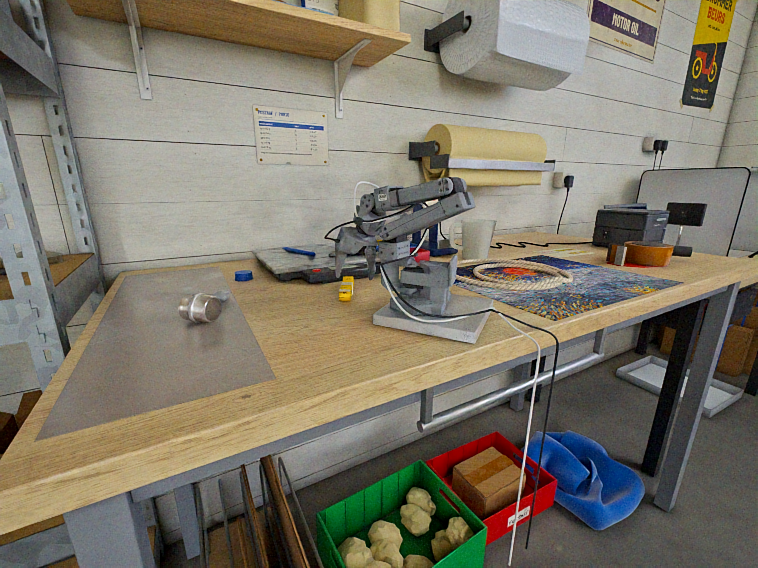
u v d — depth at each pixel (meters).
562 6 1.026
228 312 0.587
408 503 1.187
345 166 1.088
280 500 0.690
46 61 0.664
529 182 1.258
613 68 1.603
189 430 0.307
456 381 0.519
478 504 1.163
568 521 1.182
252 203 0.980
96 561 0.316
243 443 0.327
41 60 0.637
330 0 0.866
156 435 0.301
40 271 0.493
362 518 1.134
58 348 0.524
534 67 1.074
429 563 0.990
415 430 1.533
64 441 0.294
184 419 0.321
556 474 1.304
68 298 0.592
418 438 1.555
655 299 0.688
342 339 0.487
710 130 2.209
